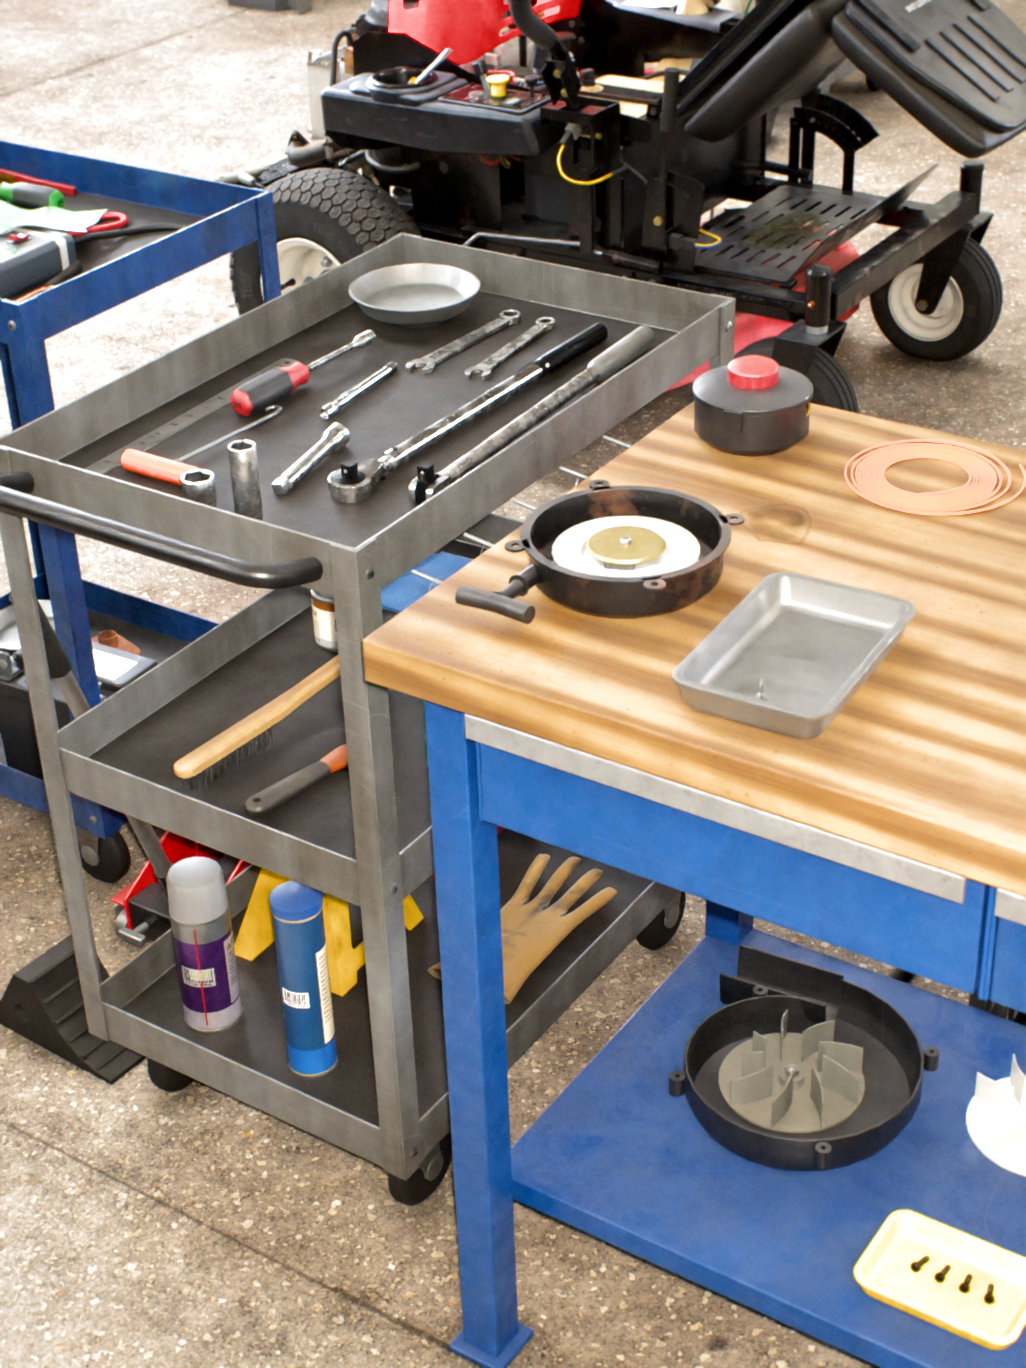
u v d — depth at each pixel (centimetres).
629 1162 210.4
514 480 201.4
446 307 235.4
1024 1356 188.1
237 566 181.0
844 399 370.4
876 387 420.7
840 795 150.3
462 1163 202.2
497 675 165.3
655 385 220.2
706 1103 208.3
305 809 218.2
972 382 421.2
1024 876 144.4
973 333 420.5
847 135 418.7
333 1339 218.0
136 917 270.2
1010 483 190.8
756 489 191.8
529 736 166.5
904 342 429.9
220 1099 249.6
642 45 431.0
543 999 237.0
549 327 236.8
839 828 151.7
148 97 617.2
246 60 648.7
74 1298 224.0
